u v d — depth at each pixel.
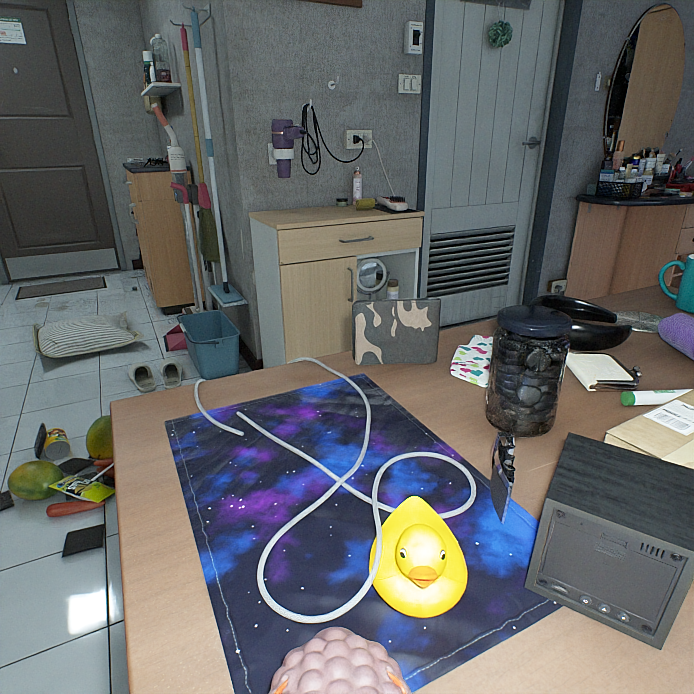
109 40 3.540
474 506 0.418
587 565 0.308
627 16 2.486
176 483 0.452
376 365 0.681
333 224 1.756
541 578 0.332
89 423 1.900
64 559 1.283
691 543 0.271
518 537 0.384
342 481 0.439
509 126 2.514
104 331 2.520
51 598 1.173
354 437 0.516
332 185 2.097
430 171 2.393
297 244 1.727
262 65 1.805
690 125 3.008
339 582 0.348
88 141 3.704
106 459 1.569
